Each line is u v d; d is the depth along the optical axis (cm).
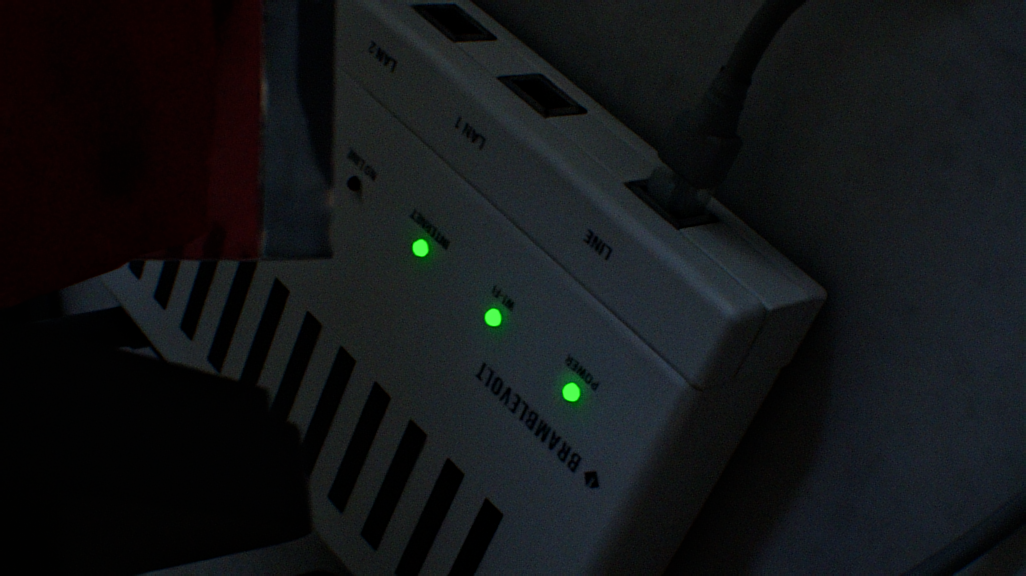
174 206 9.0
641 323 32.1
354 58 36.8
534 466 34.7
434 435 36.8
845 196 32.8
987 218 30.6
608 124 35.5
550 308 33.7
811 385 34.0
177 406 6.8
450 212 35.3
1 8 7.9
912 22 31.1
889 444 32.9
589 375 33.2
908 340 32.2
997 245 30.5
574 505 34.1
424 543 37.5
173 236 8.9
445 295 35.8
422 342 36.6
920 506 32.6
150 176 8.8
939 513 32.3
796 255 33.8
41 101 8.1
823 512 34.3
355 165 37.3
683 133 32.5
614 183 33.0
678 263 31.4
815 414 34.1
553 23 37.5
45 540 6.9
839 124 32.6
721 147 32.0
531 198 33.6
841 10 32.1
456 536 36.8
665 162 32.9
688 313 31.2
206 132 9.3
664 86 35.5
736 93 31.8
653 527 34.3
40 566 6.9
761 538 35.5
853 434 33.5
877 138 32.0
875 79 31.8
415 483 37.5
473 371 35.6
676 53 35.2
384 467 38.1
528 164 33.5
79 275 8.2
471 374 35.6
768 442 35.0
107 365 6.6
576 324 33.3
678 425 32.0
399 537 38.2
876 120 32.0
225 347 41.8
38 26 8.1
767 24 31.0
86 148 8.4
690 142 32.4
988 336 31.0
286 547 47.7
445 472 36.7
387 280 37.1
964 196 30.9
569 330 33.4
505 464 35.3
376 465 38.3
